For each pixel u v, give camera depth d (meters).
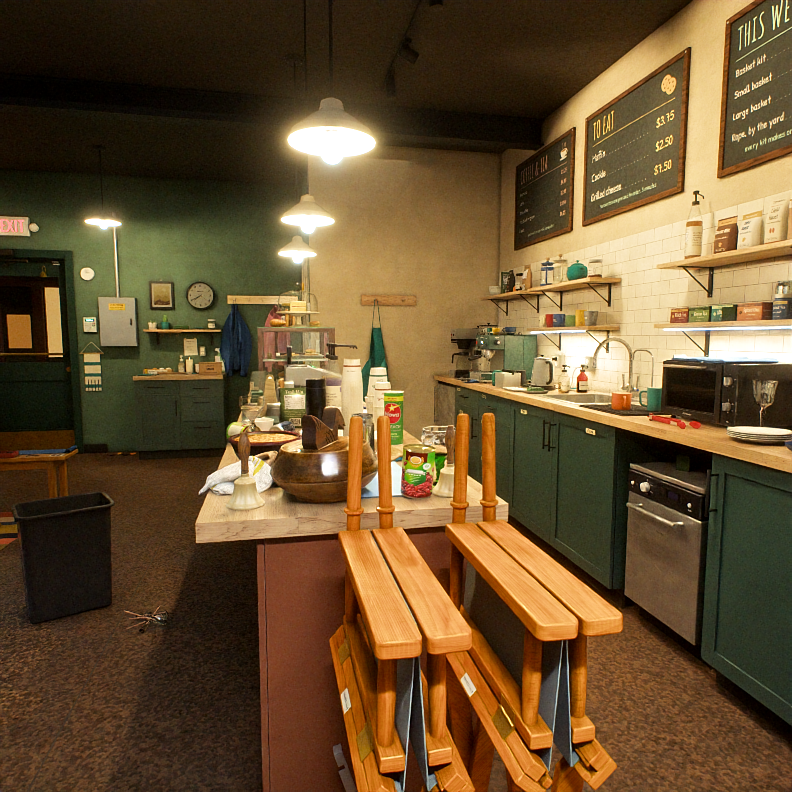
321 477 1.203
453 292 5.517
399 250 5.369
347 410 2.089
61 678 2.190
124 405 6.459
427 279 5.452
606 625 0.740
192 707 2.019
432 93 4.122
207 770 1.726
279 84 3.978
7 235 6.030
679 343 3.132
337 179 5.188
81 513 2.653
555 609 0.763
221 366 6.176
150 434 6.031
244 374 6.617
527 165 4.894
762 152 2.564
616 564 2.728
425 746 0.754
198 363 6.577
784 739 1.862
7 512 4.255
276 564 1.193
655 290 3.318
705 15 2.897
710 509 2.050
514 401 3.756
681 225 3.097
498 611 0.990
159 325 6.450
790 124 2.424
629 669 2.253
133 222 6.288
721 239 2.650
